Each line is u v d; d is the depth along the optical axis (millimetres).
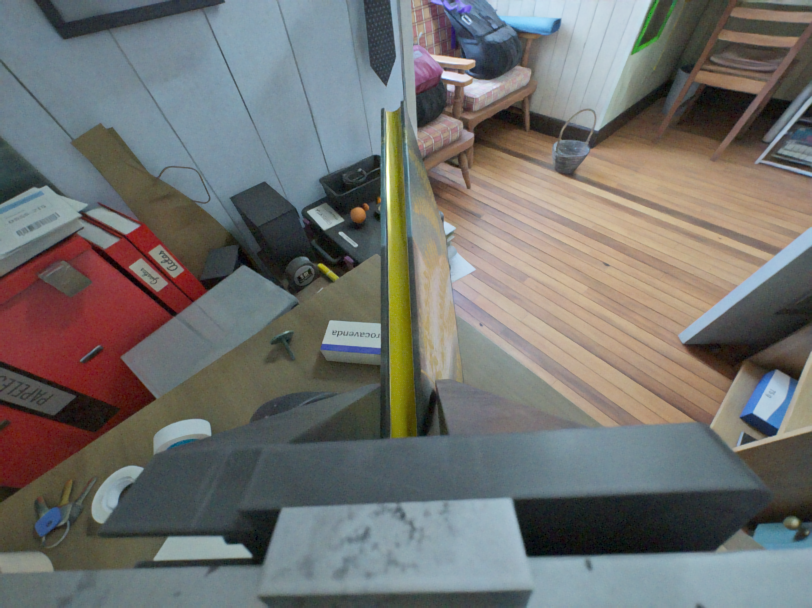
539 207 1787
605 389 1124
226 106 629
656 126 2242
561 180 1930
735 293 983
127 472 361
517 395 397
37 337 445
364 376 430
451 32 1954
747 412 952
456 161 2167
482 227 1720
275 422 59
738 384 1032
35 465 498
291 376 439
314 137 789
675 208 1688
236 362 460
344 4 668
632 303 1339
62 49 458
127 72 514
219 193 712
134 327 553
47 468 513
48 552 334
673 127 2214
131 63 511
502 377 414
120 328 534
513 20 1949
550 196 1841
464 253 1607
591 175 1937
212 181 689
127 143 562
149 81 537
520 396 396
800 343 941
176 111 582
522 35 1958
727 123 2189
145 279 540
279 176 784
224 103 624
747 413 948
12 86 447
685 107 2249
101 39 477
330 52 703
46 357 462
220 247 735
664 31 1880
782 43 1505
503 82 1919
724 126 2167
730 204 1673
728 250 1478
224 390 434
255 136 696
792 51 1505
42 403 476
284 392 425
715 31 1649
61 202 450
